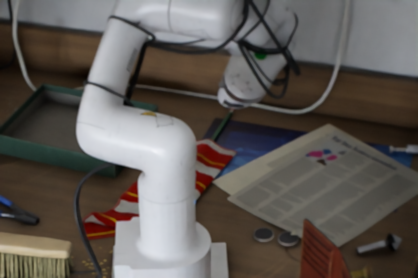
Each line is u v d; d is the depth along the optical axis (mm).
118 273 1516
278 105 1960
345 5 1778
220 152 1855
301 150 1849
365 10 1812
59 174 1840
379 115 1891
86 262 1653
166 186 1426
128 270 1511
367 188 1751
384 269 1597
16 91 2065
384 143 1853
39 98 2002
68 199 1782
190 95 2014
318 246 1461
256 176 1797
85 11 2034
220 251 1635
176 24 1442
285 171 1802
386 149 1837
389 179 1767
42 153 1856
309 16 1860
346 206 1718
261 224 1699
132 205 1744
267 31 1442
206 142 1863
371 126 1896
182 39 1990
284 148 1856
